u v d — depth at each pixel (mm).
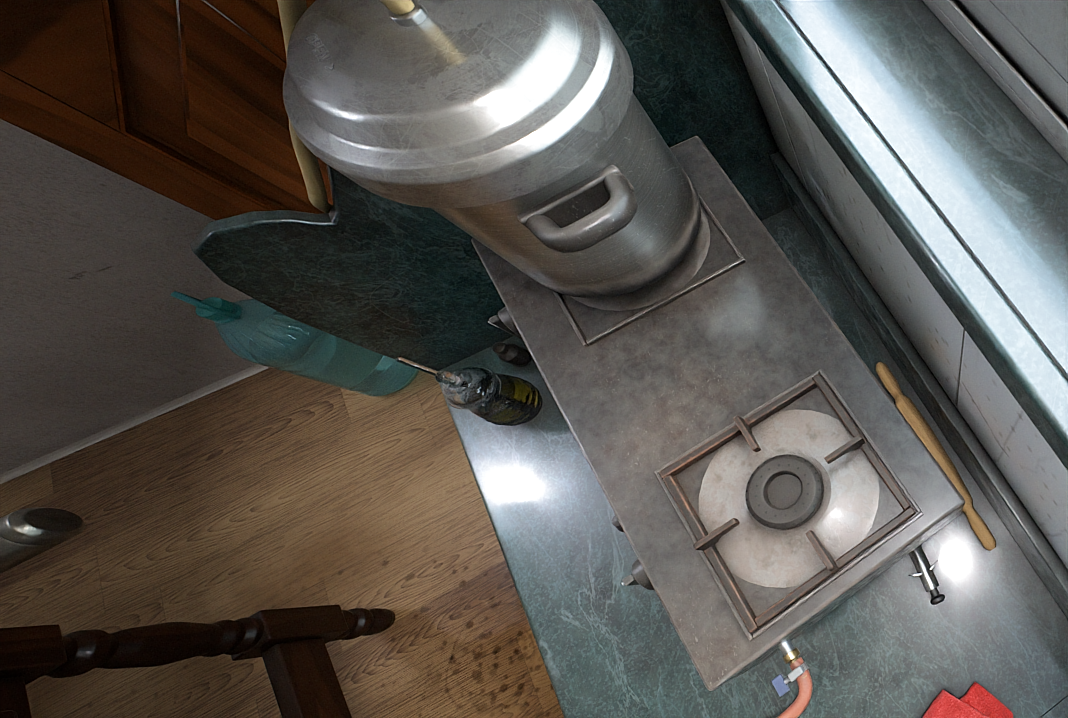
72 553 1328
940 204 314
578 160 338
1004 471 558
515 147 310
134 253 1159
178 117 594
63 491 1376
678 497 433
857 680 602
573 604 613
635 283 461
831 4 368
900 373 734
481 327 684
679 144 572
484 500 648
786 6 365
